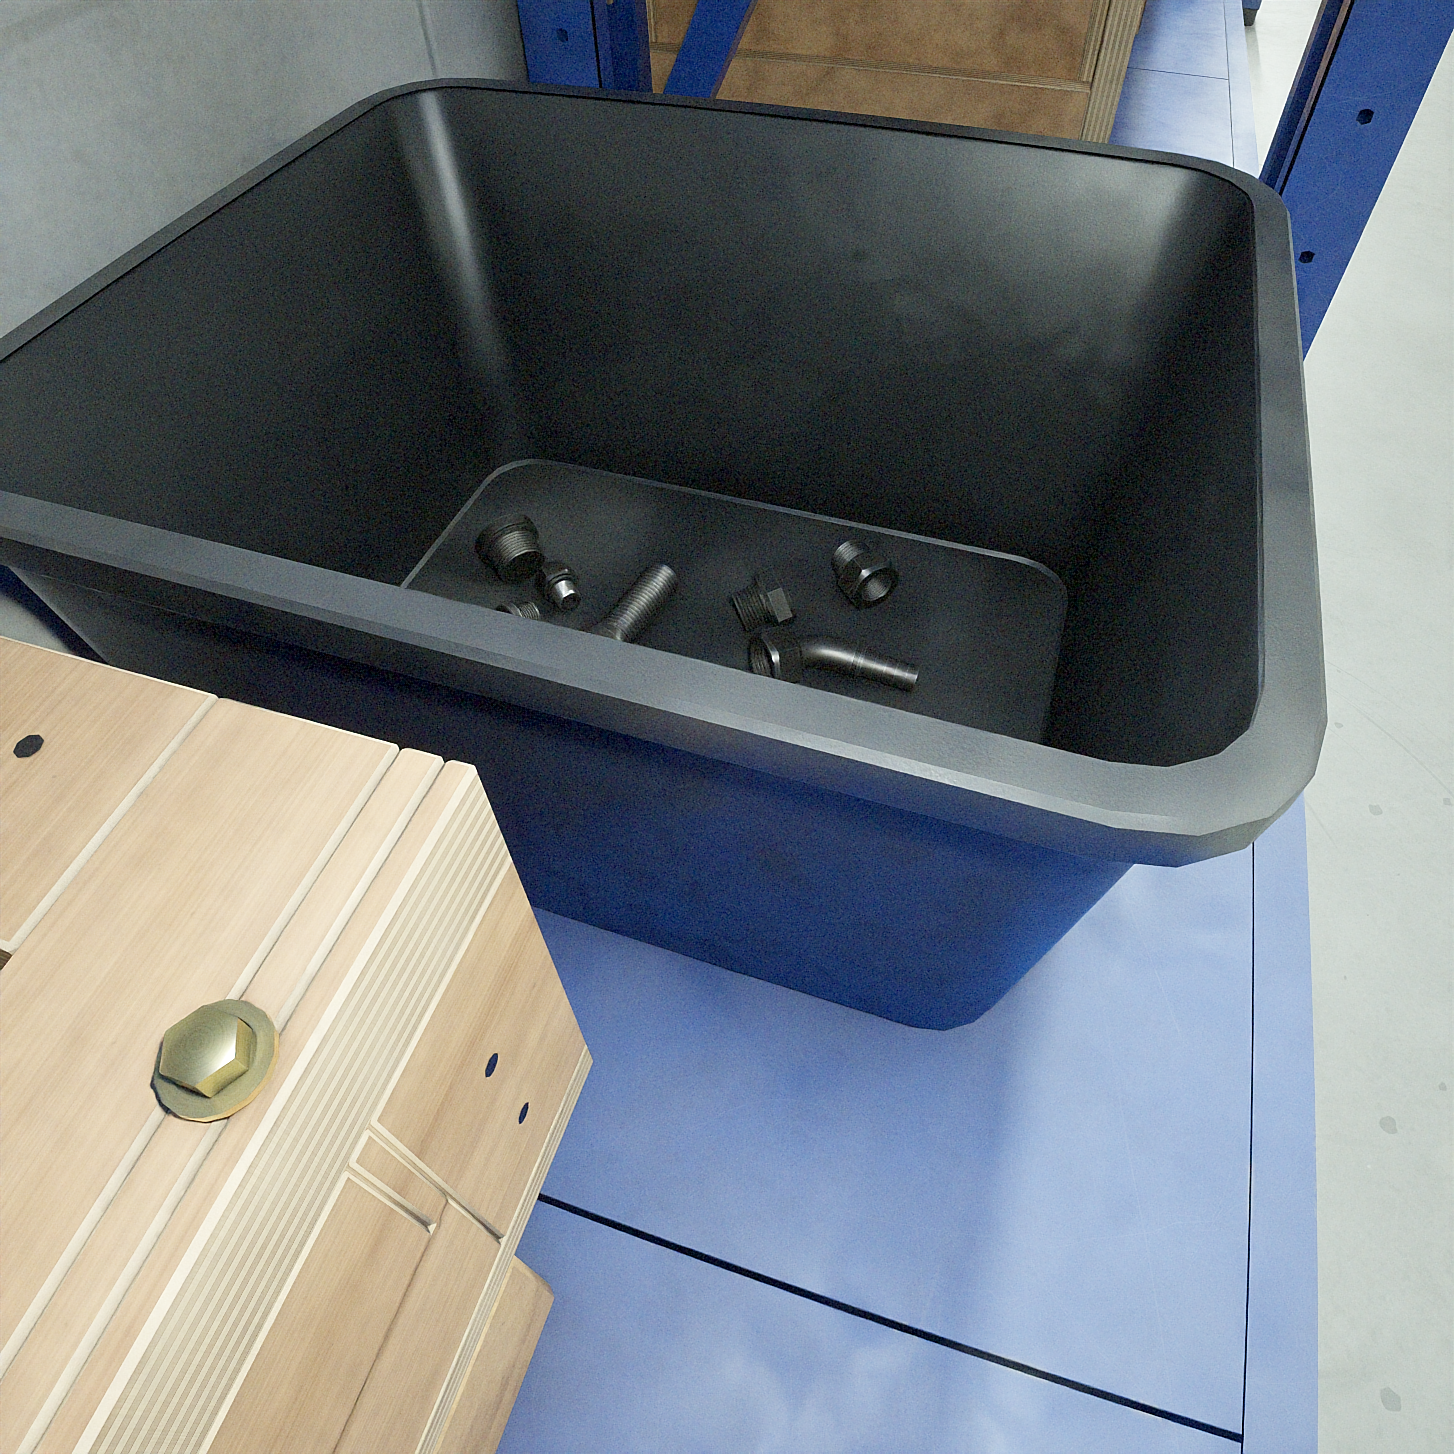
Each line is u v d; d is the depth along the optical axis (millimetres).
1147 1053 348
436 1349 208
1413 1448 377
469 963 180
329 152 400
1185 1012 357
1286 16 1563
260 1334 138
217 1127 128
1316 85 469
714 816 262
